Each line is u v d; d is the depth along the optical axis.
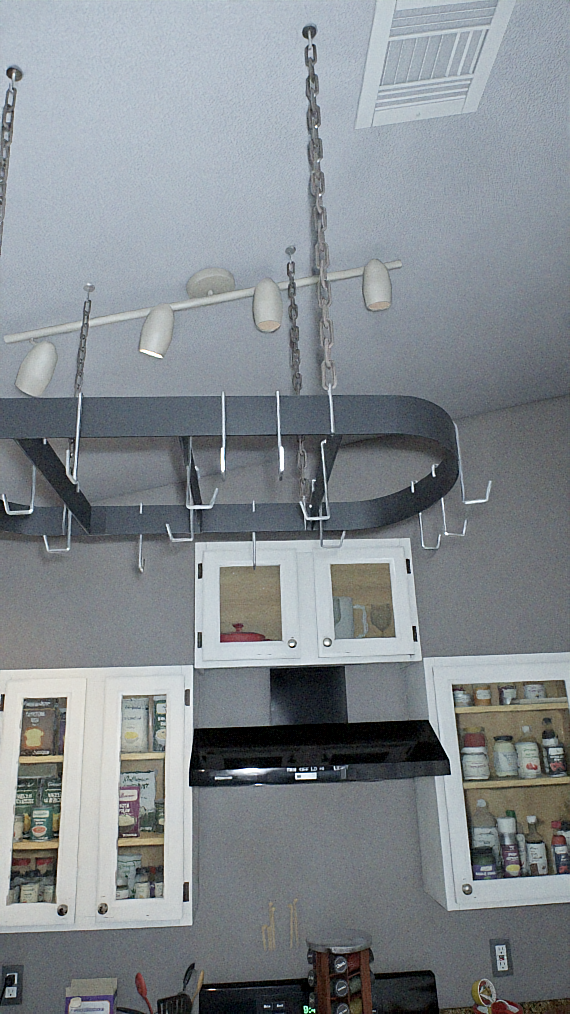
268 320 1.506
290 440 2.586
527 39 1.170
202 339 1.791
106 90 1.059
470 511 2.707
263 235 1.475
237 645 2.183
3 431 0.843
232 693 2.423
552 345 2.402
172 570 2.562
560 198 1.621
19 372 1.428
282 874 2.236
